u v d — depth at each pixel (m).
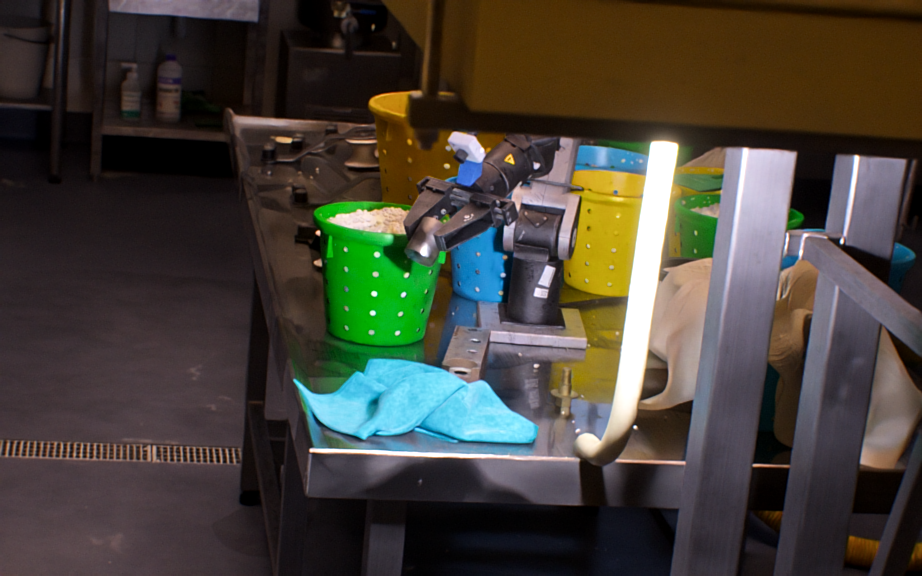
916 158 1.273
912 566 4.225
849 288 1.917
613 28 1.182
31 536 4.004
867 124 1.224
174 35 7.432
